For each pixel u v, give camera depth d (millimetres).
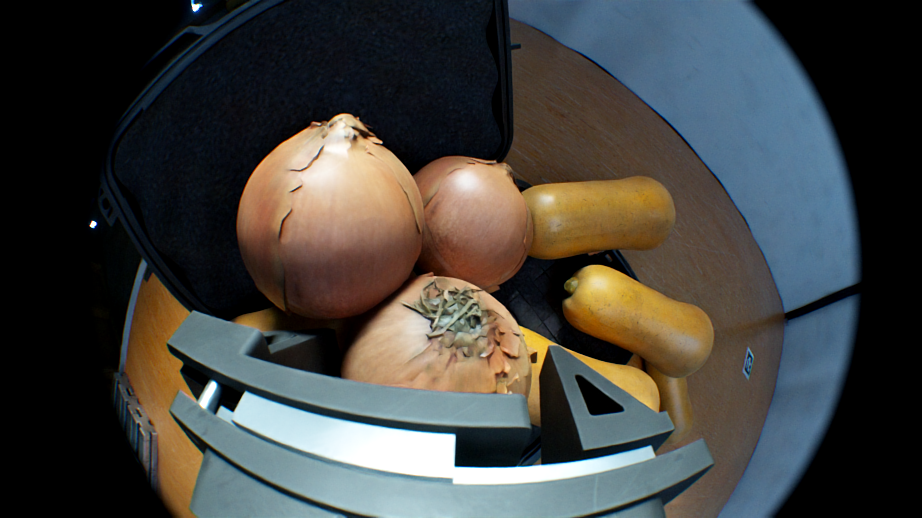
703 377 311
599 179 339
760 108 223
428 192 127
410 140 148
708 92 313
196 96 51
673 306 167
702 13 159
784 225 340
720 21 140
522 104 344
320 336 85
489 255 130
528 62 377
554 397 88
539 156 325
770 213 371
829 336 189
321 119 110
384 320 90
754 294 401
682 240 355
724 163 405
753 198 392
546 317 201
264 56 68
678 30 242
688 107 378
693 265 350
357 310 92
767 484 165
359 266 79
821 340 227
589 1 303
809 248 279
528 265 207
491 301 107
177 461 114
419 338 84
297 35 71
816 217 213
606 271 171
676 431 224
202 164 74
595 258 221
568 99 370
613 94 409
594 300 163
